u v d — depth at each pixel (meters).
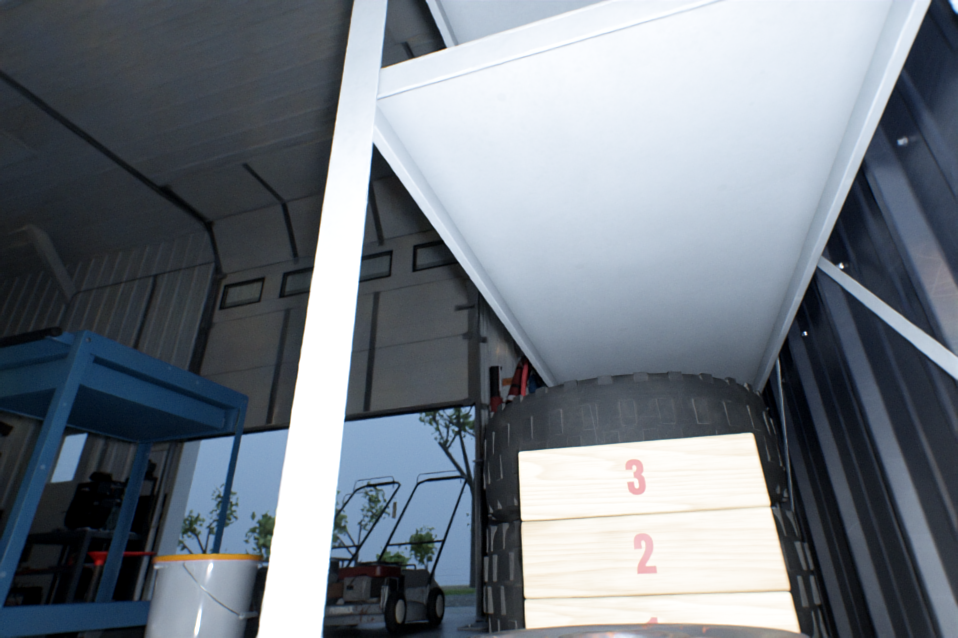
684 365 1.096
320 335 0.341
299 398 0.324
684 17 0.412
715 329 0.940
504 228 0.652
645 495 0.656
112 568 1.836
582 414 0.856
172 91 4.843
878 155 0.519
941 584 0.543
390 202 5.496
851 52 0.444
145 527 4.958
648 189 0.594
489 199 0.601
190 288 6.226
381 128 0.476
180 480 5.163
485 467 1.023
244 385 5.294
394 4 3.758
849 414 0.742
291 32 4.365
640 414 0.831
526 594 0.646
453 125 0.502
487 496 1.004
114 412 1.659
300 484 0.299
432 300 5.052
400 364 4.854
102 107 4.978
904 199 0.491
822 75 0.464
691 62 0.448
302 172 5.382
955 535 0.508
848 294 0.676
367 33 0.470
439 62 0.429
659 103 0.486
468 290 4.978
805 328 0.877
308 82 4.803
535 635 0.465
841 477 0.803
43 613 1.245
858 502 0.764
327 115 5.145
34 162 5.577
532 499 0.684
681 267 0.747
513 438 0.926
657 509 0.646
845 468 0.796
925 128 0.447
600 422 0.838
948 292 0.447
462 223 0.640
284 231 5.823
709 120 0.506
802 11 0.410
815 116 0.506
